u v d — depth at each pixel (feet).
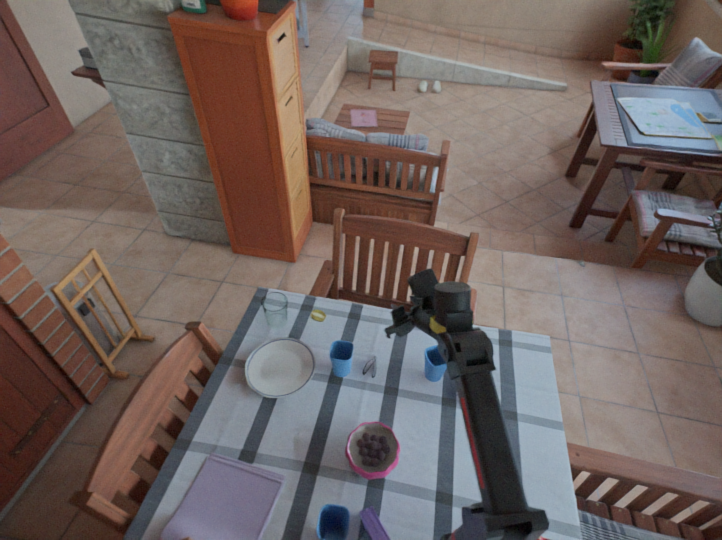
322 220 10.220
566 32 18.638
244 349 4.338
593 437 6.588
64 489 5.898
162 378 3.782
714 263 8.031
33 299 5.364
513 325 7.949
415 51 17.750
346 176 9.177
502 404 4.035
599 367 7.420
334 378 4.145
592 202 10.855
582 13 18.169
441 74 17.373
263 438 3.737
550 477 3.619
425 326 2.698
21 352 5.429
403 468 3.608
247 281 8.459
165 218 8.972
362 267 5.685
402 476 3.566
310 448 3.690
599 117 10.337
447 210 11.801
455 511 3.416
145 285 8.302
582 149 12.444
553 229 11.373
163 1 6.174
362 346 4.408
